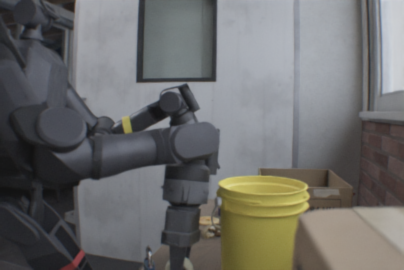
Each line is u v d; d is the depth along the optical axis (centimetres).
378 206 125.0
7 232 75.7
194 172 64.6
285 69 164.2
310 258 27.0
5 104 50.8
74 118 52.3
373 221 30.1
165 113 110.1
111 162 55.4
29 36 78.8
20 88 53.4
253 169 170.6
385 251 23.1
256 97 168.1
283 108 165.6
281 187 73.4
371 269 20.4
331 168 168.0
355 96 163.2
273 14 163.6
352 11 160.6
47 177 54.2
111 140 56.5
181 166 64.6
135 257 188.2
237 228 61.7
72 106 105.3
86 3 185.3
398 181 102.7
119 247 190.0
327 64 165.3
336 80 164.8
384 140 122.0
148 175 183.0
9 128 49.7
